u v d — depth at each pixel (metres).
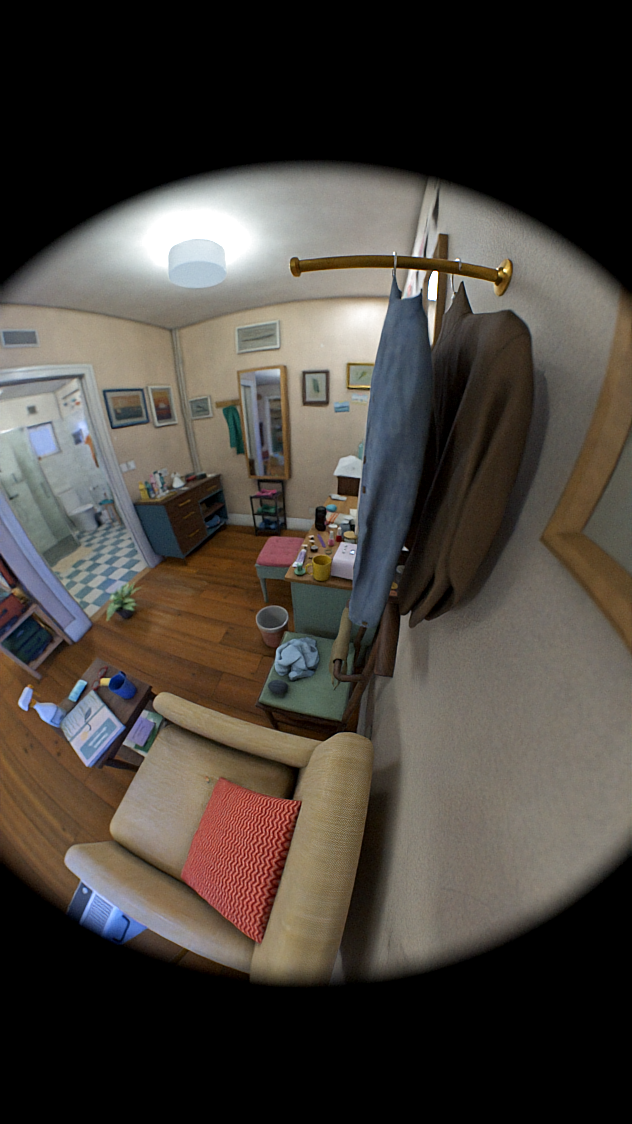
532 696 0.152
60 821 0.512
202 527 2.491
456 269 0.150
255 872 0.291
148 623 1.704
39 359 0.704
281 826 0.385
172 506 1.978
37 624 1.207
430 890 0.132
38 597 1.161
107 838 0.535
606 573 0.090
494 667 0.223
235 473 2.661
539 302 0.106
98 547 2.767
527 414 0.120
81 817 0.572
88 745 0.550
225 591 2.038
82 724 0.606
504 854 0.091
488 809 0.140
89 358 1.026
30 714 0.922
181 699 0.720
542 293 0.096
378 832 0.371
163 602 1.908
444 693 0.333
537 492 0.183
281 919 0.161
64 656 1.350
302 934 0.129
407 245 0.571
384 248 0.628
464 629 0.320
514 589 0.215
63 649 1.400
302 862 0.242
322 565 0.938
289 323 1.499
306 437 2.225
